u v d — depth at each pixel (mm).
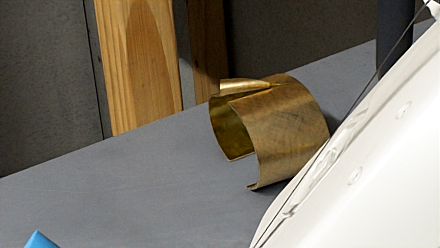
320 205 310
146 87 764
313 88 710
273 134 604
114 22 741
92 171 653
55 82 2145
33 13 2063
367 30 1361
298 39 1502
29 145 2172
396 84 324
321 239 300
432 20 771
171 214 613
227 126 658
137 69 755
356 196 296
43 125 2170
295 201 352
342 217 298
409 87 310
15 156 2167
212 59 1638
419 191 291
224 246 587
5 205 631
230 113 658
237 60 1667
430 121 290
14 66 2087
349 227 297
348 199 297
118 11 731
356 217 296
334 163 327
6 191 642
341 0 1387
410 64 327
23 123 2146
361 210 296
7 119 2125
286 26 1517
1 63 2071
